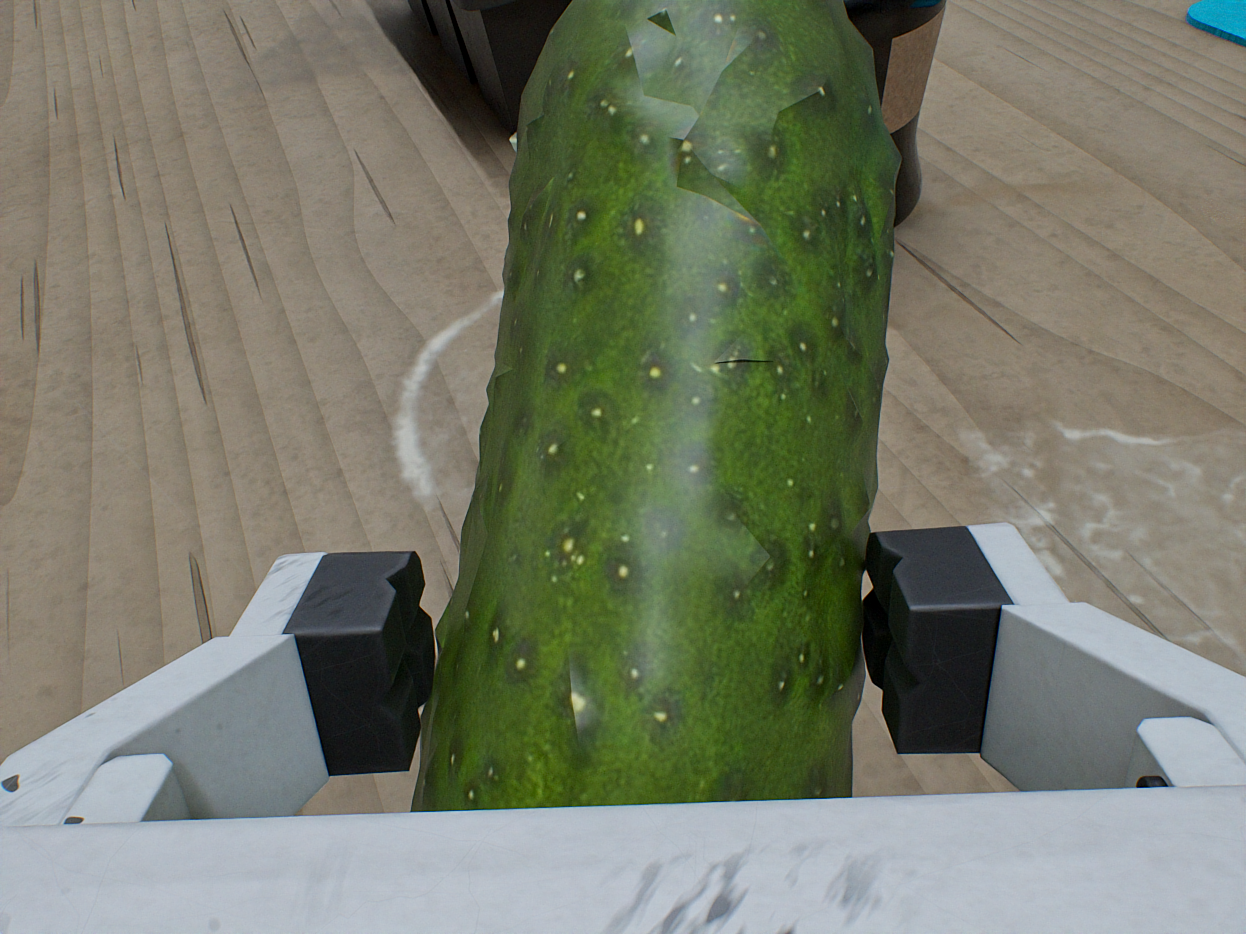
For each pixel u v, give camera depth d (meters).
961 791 0.178
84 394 0.280
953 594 0.091
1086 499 0.222
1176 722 0.072
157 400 0.275
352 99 0.393
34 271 0.327
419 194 0.338
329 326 0.292
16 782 0.073
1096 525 0.216
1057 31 0.378
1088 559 0.210
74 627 0.223
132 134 0.390
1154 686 0.076
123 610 0.225
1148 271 0.274
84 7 0.490
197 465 0.256
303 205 0.340
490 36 0.321
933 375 0.254
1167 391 0.242
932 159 0.324
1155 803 0.057
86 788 0.072
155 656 0.215
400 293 0.300
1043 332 0.261
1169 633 0.197
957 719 0.095
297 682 0.092
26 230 0.346
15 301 0.316
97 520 0.245
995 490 0.226
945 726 0.096
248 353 0.286
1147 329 0.258
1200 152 0.312
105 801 0.071
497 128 0.366
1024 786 0.092
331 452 0.254
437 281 0.302
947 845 0.054
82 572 0.234
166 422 0.269
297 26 0.449
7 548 0.242
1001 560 0.095
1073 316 0.264
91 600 0.228
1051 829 0.055
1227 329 0.255
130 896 0.054
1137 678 0.078
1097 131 0.327
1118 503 0.220
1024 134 0.329
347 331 0.289
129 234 0.338
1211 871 0.051
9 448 0.267
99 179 0.367
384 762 0.099
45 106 0.415
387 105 0.387
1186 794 0.057
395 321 0.290
